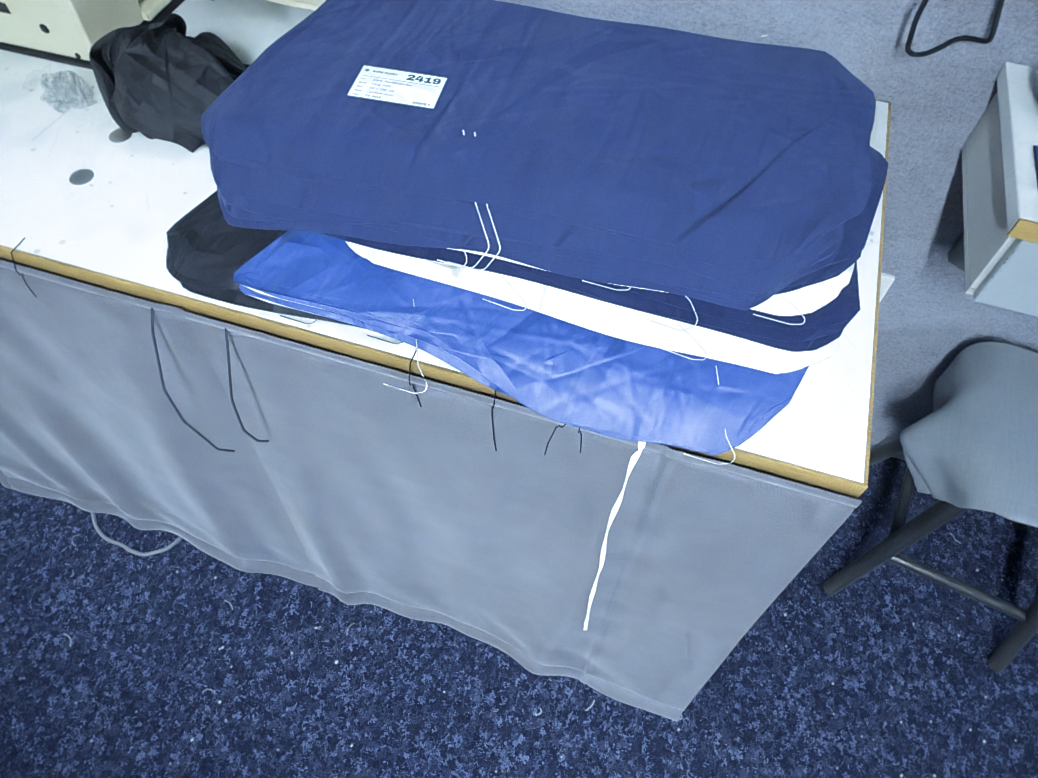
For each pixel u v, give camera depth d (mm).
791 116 587
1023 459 1041
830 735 1264
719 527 759
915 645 1349
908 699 1298
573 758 1237
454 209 573
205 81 825
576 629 1094
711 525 761
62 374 976
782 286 565
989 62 880
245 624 1343
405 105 584
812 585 1406
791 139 574
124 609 1351
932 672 1324
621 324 650
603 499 786
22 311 855
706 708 1284
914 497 1511
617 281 589
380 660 1315
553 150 553
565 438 715
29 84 916
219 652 1315
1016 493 1016
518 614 1152
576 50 629
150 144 860
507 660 1320
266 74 597
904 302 1216
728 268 545
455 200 566
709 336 644
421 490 914
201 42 840
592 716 1273
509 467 799
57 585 1372
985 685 1313
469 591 1155
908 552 1446
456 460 820
